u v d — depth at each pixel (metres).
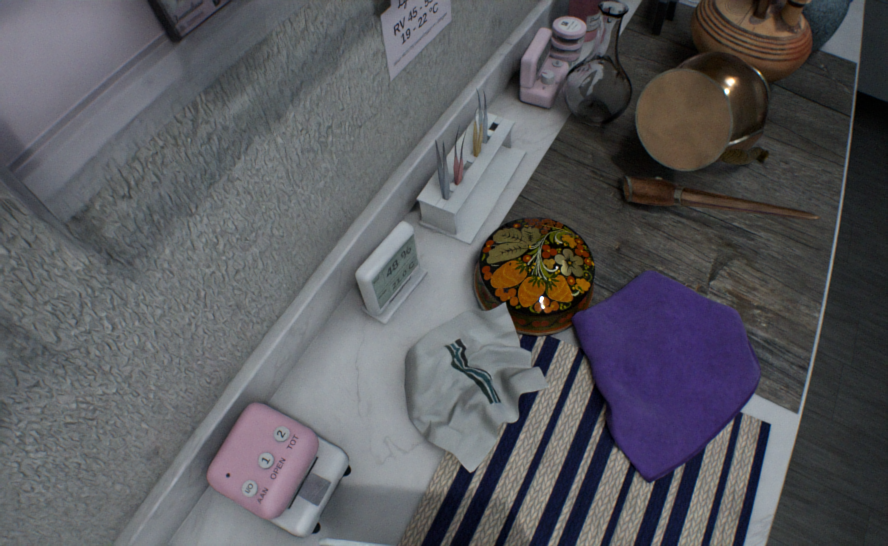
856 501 1.227
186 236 0.368
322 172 0.487
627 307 0.557
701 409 0.502
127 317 0.345
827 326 1.491
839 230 1.669
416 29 0.516
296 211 0.477
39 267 0.271
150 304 0.361
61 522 0.352
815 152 0.674
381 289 0.544
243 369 0.493
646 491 0.468
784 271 0.580
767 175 0.656
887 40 1.642
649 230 0.620
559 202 0.648
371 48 0.468
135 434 0.395
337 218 0.544
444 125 0.644
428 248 0.625
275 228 0.459
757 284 0.574
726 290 0.573
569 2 0.780
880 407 1.348
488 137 0.697
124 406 0.373
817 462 1.290
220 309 0.435
